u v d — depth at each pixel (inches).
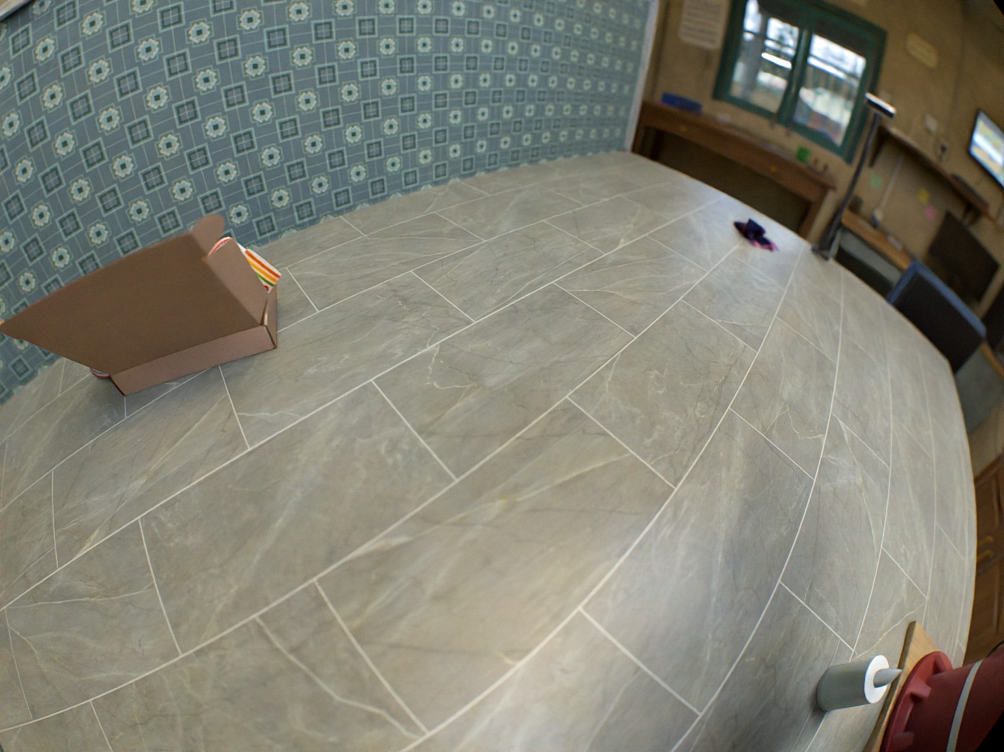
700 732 5.94
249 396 13.67
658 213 28.41
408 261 20.64
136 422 12.15
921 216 38.34
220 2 10.35
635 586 9.46
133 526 9.15
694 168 83.47
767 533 10.24
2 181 6.53
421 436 12.97
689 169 84.77
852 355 17.49
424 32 19.20
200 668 6.61
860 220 47.21
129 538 8.81
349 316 17.21
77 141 9.46
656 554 10.13
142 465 10.87
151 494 10.16
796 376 15.81
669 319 18.23
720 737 5.65
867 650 5.91
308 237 22.65
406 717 6.81
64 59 5.95
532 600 9.28
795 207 66.47
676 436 13.25
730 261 23.82
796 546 9.70
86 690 4.27
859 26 26.86
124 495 9.85
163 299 9.40
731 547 10.05
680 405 14.31
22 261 9.74
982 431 25.44
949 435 12.34
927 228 38.00
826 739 4.08
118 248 14.72
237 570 9.04
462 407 13.91
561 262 21.30
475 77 24.16
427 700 7.20
